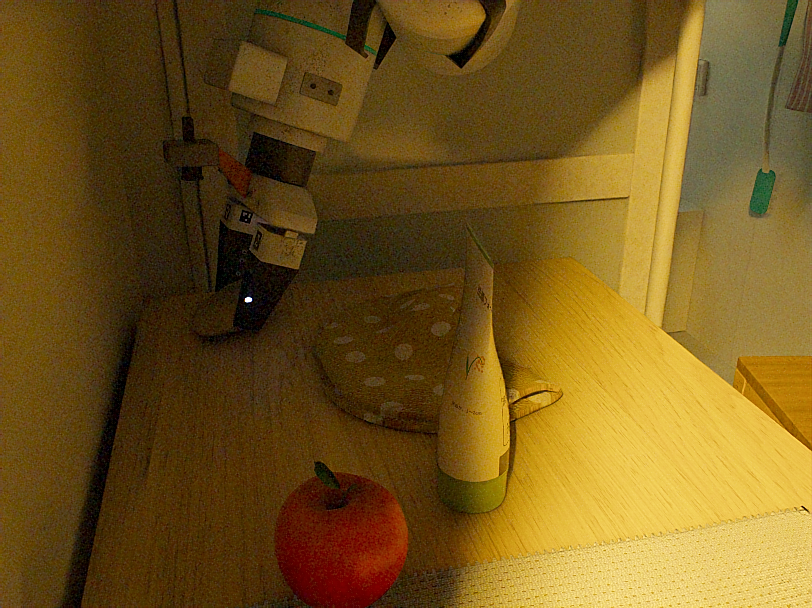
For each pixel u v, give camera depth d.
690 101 0.772
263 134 0.576
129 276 0.692
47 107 0.443
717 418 0.498
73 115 0.515
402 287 0.706
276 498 0.428
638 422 0.495
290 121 0.555
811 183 2.018
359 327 0.604
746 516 0.410
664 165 0.805
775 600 0.355
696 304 2.600
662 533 0.395
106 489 0.437
